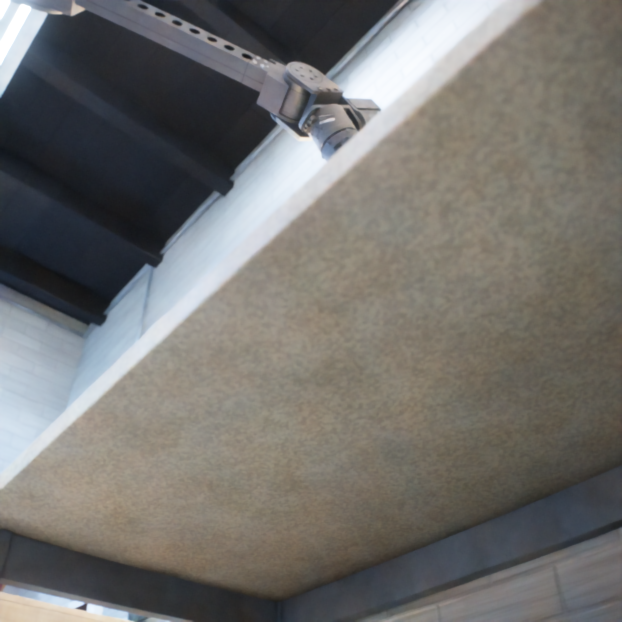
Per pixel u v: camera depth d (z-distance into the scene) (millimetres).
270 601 1187
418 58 1932
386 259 508
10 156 2692
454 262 513
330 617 1077
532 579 897
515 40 370
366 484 816
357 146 446
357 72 2255
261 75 813
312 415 684
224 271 533
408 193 458
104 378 660
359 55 2315
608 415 707
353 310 555
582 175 449
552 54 377
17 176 2659
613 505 788
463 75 388
